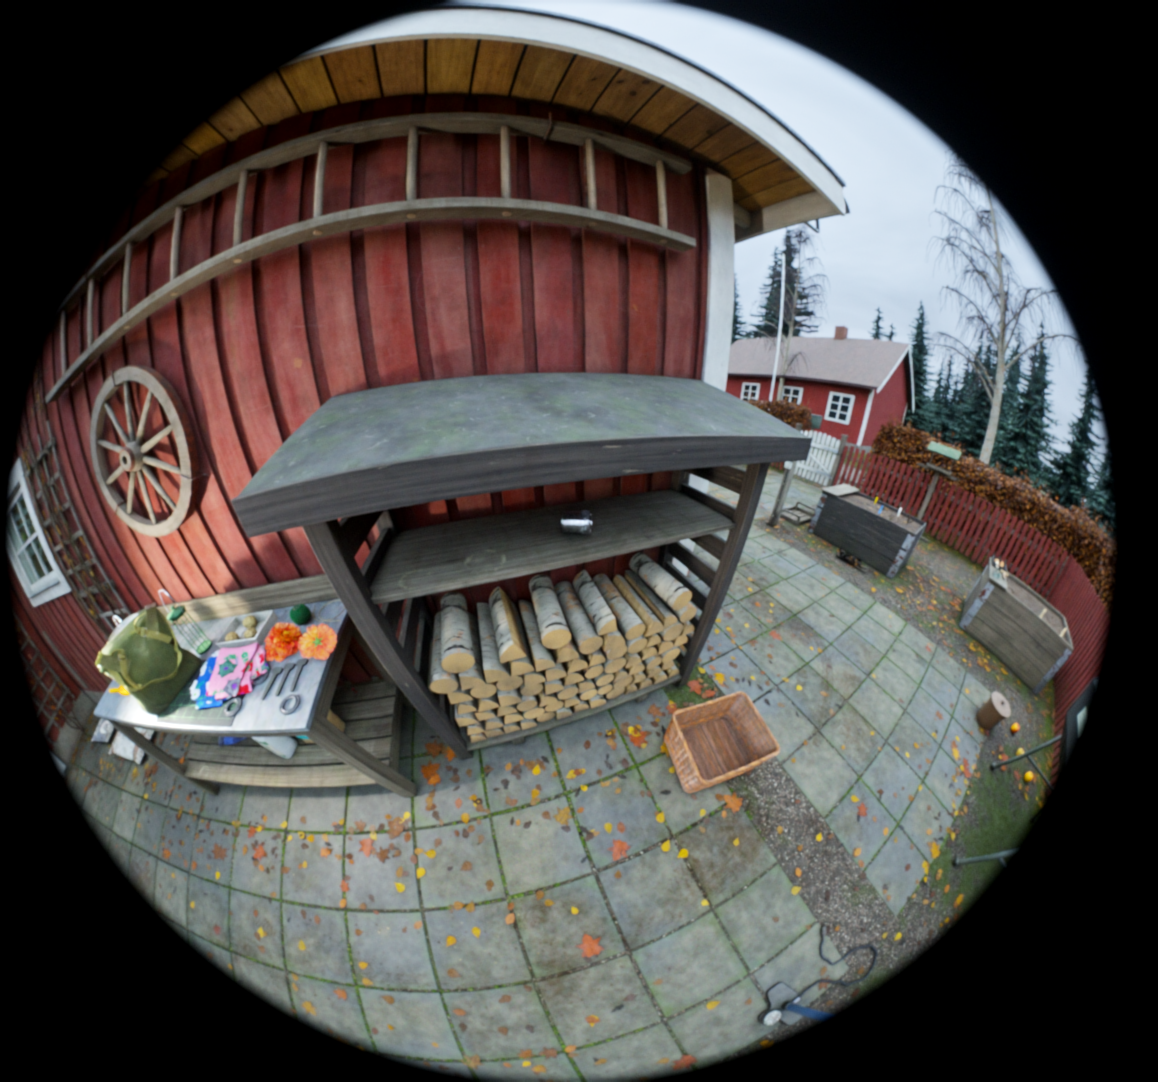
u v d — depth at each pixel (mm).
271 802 718
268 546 789
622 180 571
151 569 574
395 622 774
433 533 907
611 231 636
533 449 440
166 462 488
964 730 632
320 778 757
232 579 773
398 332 657
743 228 852
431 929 458
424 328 689
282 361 562
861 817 607
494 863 733
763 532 3025
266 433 635
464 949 409
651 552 1438
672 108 302
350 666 1170
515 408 576
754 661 1538
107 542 401
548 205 517
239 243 285
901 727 888
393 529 885
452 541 854
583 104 335
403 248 535
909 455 3143
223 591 773
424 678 898
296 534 816
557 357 842
